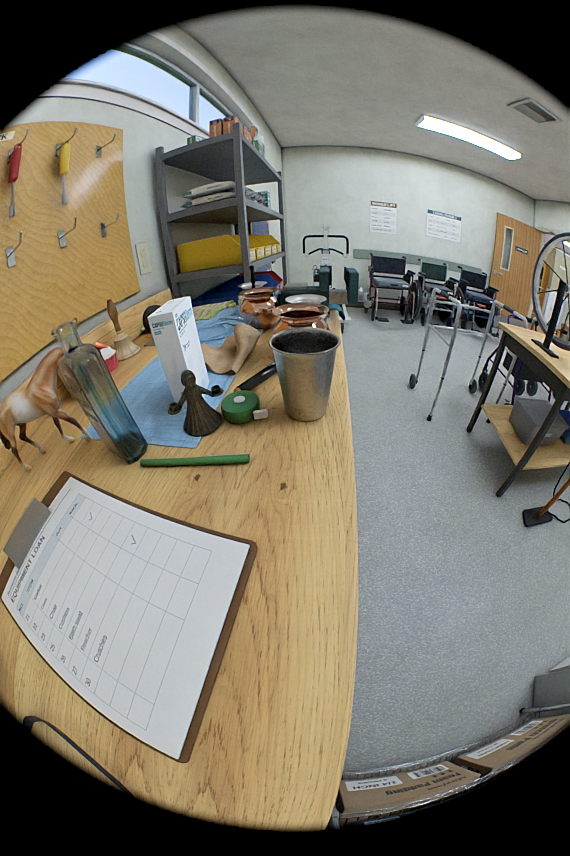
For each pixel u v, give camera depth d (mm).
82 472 268
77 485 243
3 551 144
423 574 892
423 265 3004
